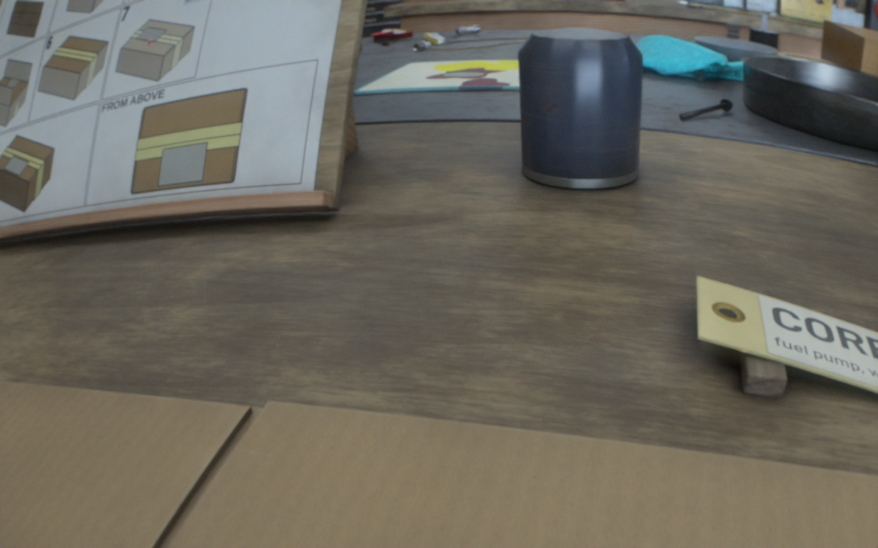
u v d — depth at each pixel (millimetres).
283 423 228
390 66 810
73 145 410
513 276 312
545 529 188
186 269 348
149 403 242
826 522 184
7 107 420
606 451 210
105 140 403
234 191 388
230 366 270
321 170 374
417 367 260
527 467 207
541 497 197
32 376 281
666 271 312
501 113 553
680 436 225
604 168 385
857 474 198
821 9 1826
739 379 248
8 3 403
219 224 395
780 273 312
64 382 273
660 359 258
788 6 1861
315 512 196
